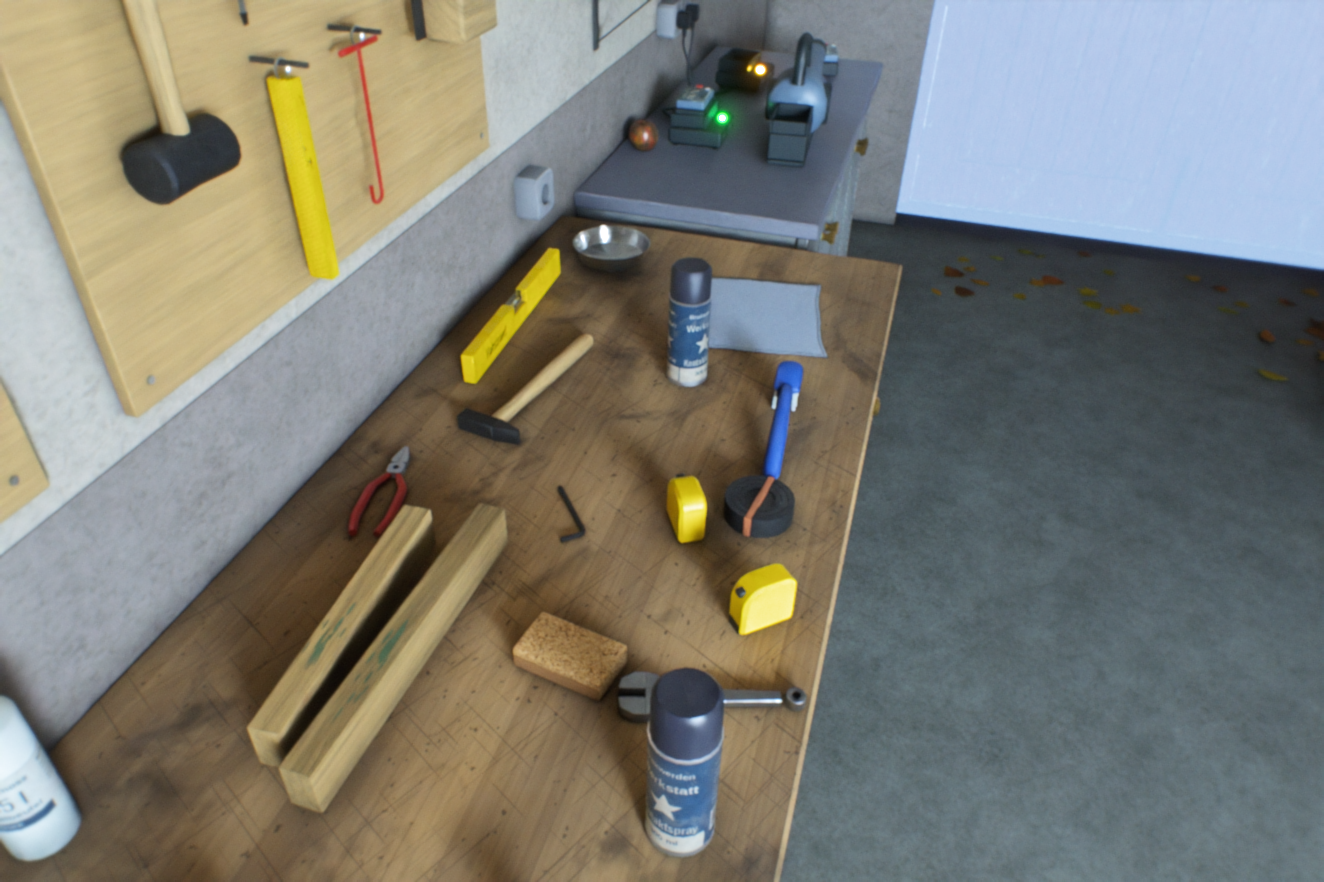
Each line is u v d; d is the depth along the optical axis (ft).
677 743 2.509
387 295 4.588
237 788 2.983
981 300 11.874
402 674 3.240
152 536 3.356
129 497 3.215
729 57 9.027
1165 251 13.169
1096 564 8.067
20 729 2.586
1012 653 7.252
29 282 2.699
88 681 3.193
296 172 3.485
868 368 5.080
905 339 11.050
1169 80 12.545
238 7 3.194
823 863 5.857
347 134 3.926
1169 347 11.043
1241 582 7.933
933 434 9.537
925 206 14.258
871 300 5.702
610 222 6.876
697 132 7.483
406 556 3.635
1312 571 8.060
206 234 3.250
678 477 3.958
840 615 7.527
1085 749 6.570
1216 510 8.681
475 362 4.819
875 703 6.844
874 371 5.057
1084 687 7.005
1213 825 6.126
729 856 2.840
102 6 2.684
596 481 4.255
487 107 5.249
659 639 3.517
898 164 13.175
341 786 2.998
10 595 2.828
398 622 3.304
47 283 2.756
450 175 4.849
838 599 7.667
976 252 13.000
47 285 2.758
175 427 3.364
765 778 3.056
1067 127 13.230
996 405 9.984
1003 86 13.162
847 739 6.591
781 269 6.009
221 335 3.418
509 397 4.778
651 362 5.077
